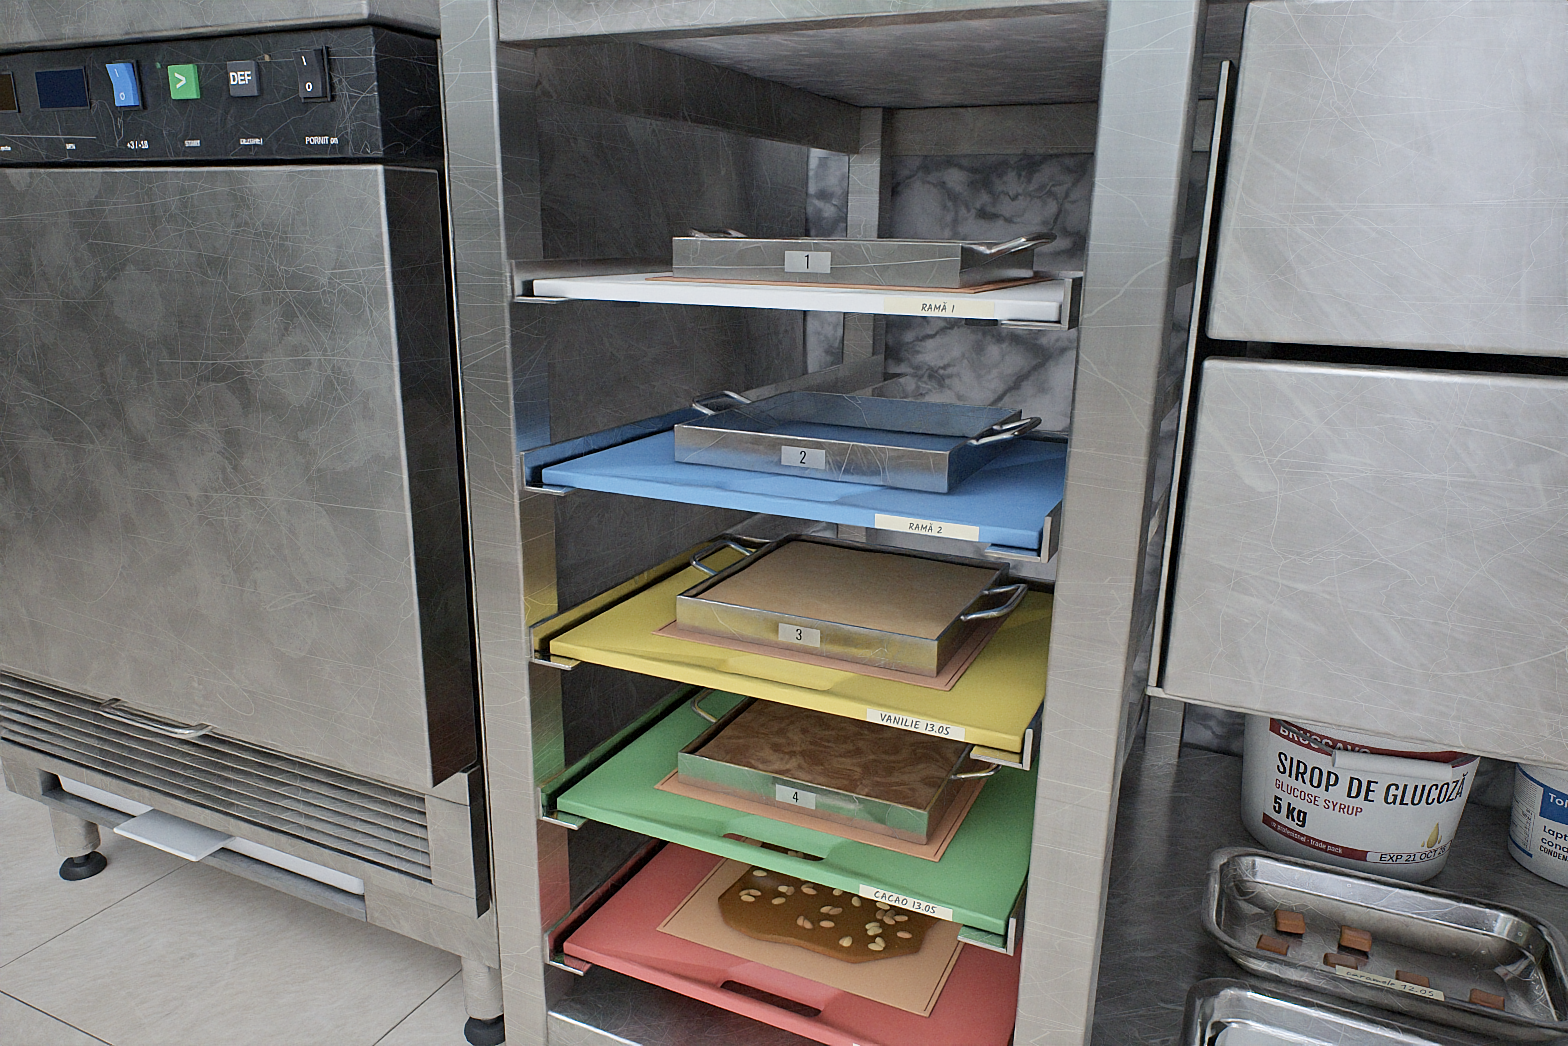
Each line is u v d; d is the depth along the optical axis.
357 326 0.758
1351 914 0.934
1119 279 0.515
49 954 1.133
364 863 0.962
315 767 0.972
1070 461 0.546
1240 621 0.530
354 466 0.792
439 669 0.832
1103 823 0.586
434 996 1.081
